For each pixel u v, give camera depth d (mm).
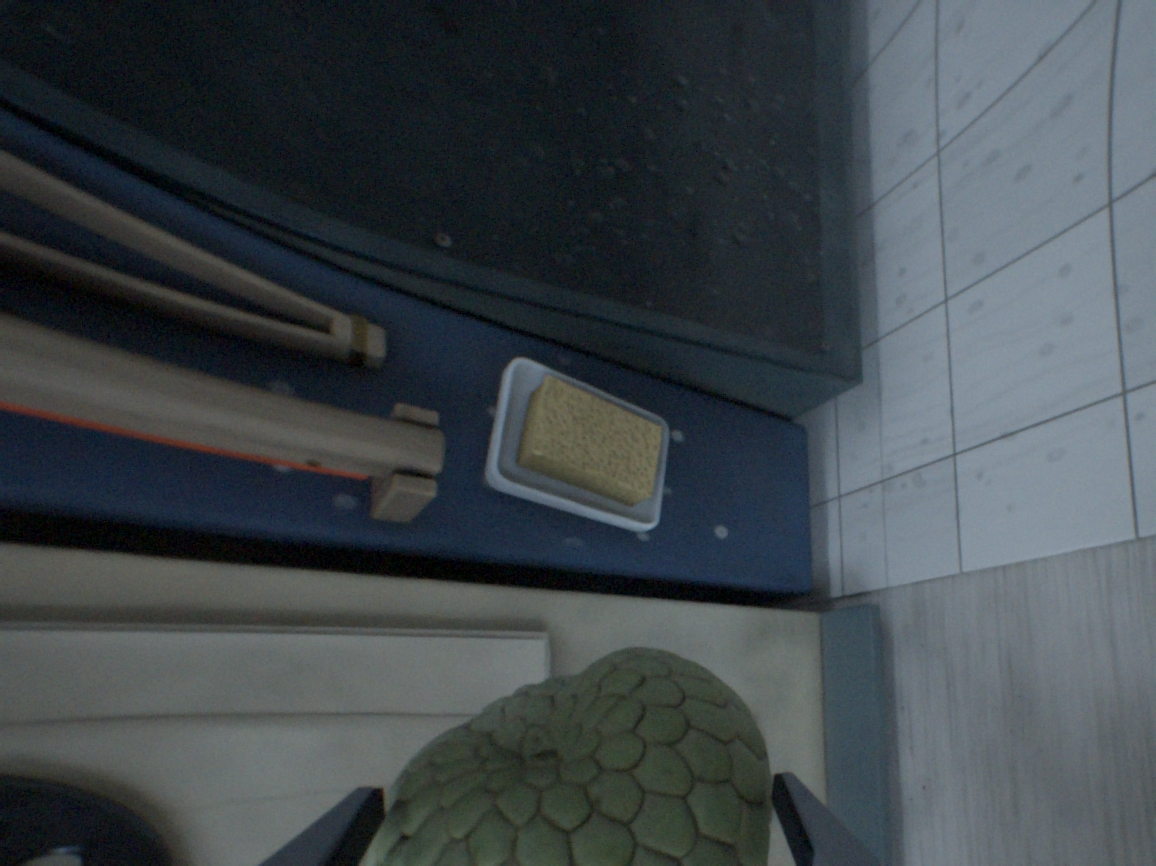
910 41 677
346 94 446
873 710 620
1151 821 476
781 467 669
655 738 152
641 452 516
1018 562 560
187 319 390
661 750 150
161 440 368
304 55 441
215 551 449
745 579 625
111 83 404
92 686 345
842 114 642
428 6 477
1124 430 493
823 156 626
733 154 578
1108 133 518
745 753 167
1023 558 549
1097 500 505
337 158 437
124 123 402
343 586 419
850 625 649
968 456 595
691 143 559
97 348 312
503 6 500
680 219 546
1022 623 559
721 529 612
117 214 373
